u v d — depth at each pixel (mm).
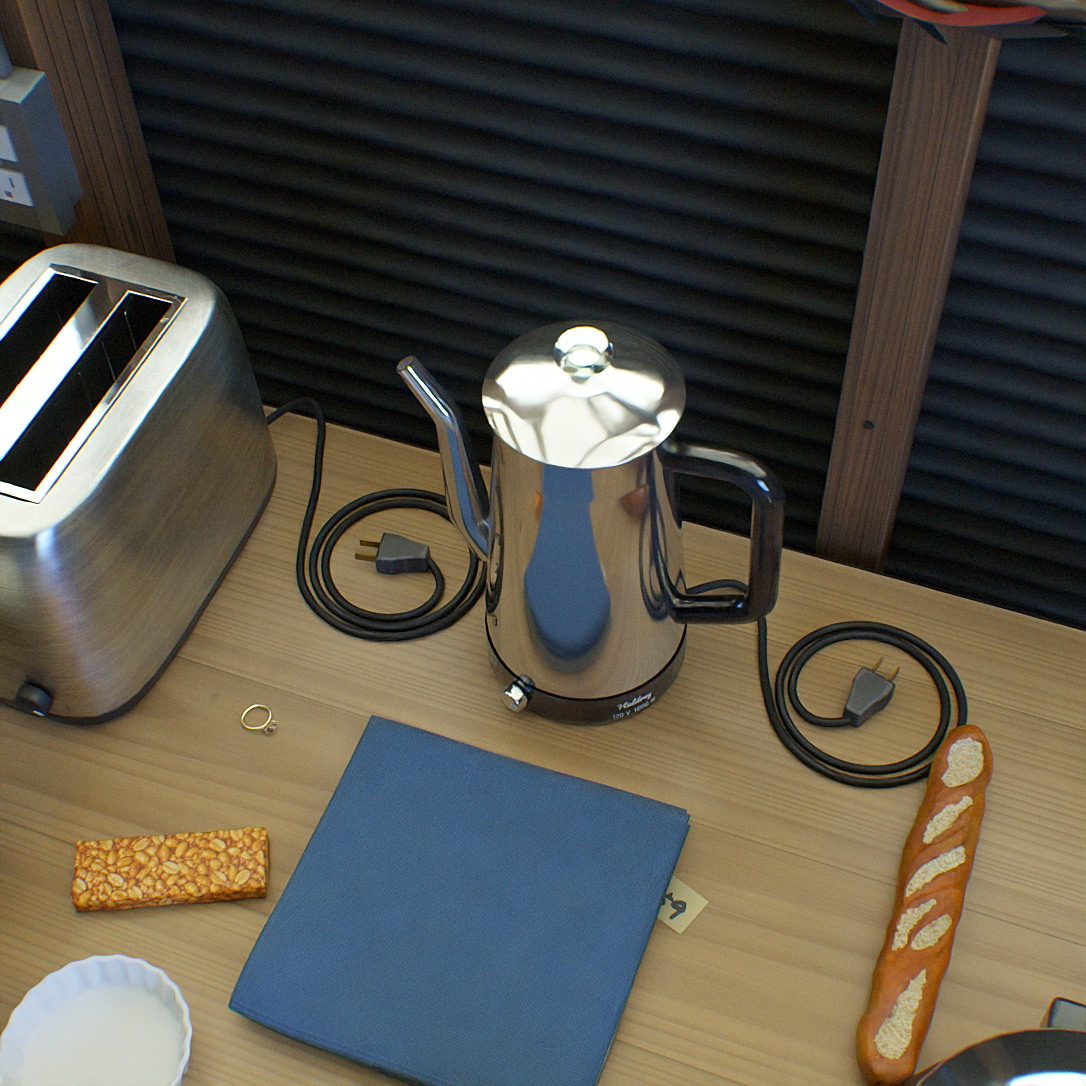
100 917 1004
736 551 1165
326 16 1095
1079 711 1076
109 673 1050
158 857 1012
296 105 1173
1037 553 1240
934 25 835
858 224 1073
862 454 1094
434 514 1193
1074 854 1013
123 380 1018
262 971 949
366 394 1397
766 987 965
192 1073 942
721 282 1149
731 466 917
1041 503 1205
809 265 1109
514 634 1032
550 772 1029
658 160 1086
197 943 992
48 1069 940
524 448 897
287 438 1242
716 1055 941
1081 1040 858
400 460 1225
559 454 892
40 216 1153
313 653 1120
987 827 1026
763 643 1109
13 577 963
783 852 1019
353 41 1109
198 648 1125
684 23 1003
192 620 1120
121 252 1093
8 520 953
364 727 1083
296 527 1189
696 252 1139
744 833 1028
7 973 983
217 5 1131
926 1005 933
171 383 1021
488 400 919
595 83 1064
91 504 969
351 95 1141
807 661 1106
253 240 1296
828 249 1097
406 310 1299
